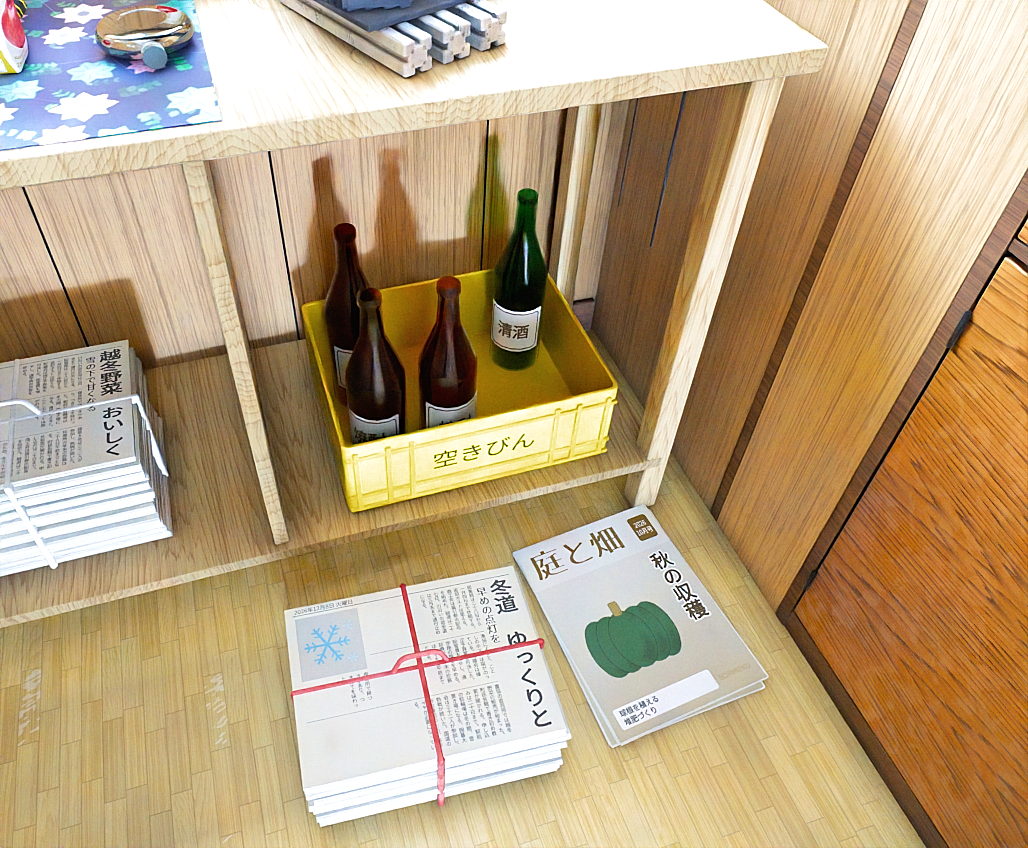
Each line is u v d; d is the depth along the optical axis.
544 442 1.158
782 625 1.167
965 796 0.887
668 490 1.329
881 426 0.896
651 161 1.250
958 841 0.912
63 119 0.663
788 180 0.958
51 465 0.985
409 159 1.238
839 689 1.070
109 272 1.222
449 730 0.926
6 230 1.131
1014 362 0.721
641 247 1.337
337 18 0.770
